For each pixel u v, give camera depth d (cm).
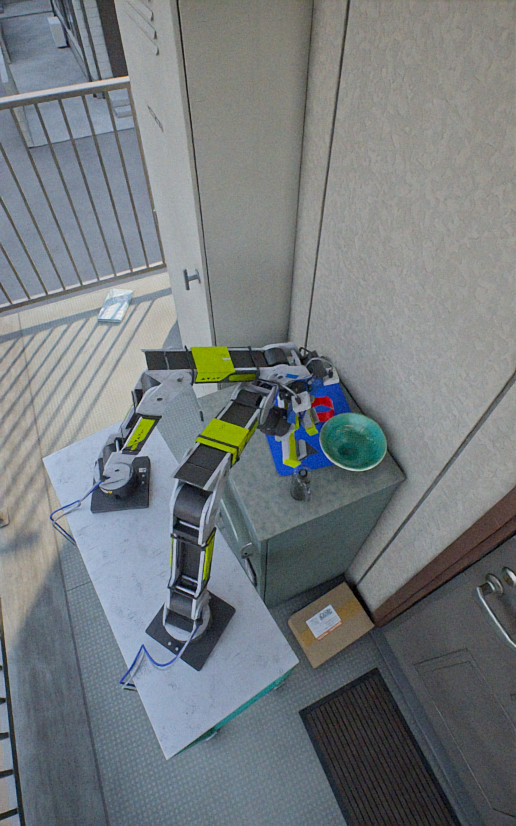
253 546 116.0
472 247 65.4
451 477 90.2
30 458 217.9
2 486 209.2
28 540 194.4
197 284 129.7
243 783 146.9
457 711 129.5
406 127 69.5
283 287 133.9
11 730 145.9
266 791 145.7
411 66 64.4
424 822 140.4
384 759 149.9
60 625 174.8
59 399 238.5
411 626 141.7
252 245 117.3
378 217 84.1
